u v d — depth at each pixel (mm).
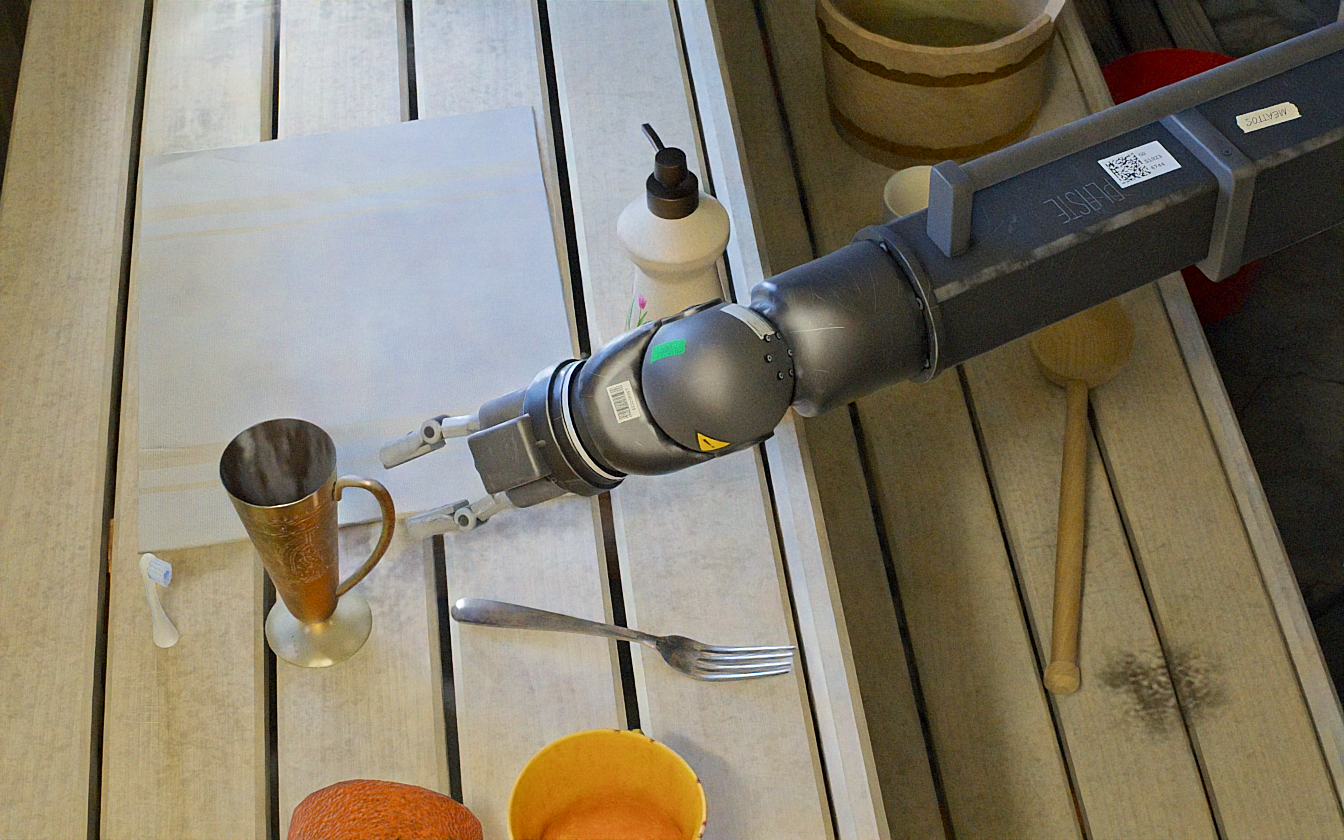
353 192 1582
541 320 1488
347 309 1505
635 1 1726
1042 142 1115
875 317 1105
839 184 2248
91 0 1759
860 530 1949
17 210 1592
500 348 1474
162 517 1387
